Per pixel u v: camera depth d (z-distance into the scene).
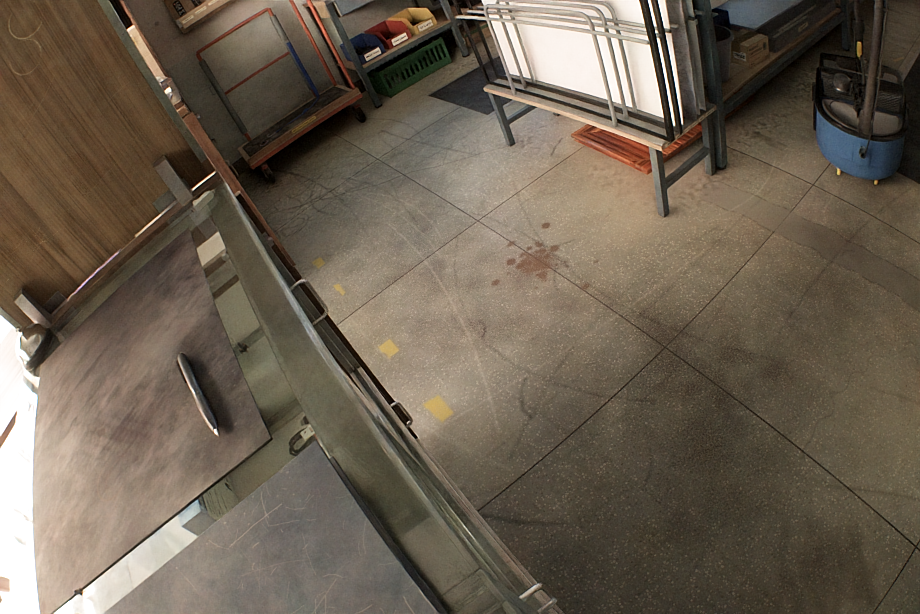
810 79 1.931
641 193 1.799
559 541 1.124
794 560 0.863
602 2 1.366
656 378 1.313
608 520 1.115
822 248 1.347
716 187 1.686
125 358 0.532
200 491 0.361
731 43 1.667
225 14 2.685
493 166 2.231
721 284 1.421
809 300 1.261
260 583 0.273
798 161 1.620
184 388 0.452
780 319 1.266
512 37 1.940
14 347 1.223
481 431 1.403
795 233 1.426
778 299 1.308
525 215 1.936
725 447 1.114
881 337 1.083
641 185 1.827
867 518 0.830
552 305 1.606
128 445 0.429
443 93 2.959
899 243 1.222
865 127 1.129
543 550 1.123
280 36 2.876
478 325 1.659
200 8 2.427
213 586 0.279
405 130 2.781
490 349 1.579
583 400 1.354
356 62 2.923
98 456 0.435
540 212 1.918
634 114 1.591
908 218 1.257
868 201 1.375
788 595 0.818
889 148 1.215
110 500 0.388
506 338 1.585
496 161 2.251
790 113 1.814
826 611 0.748
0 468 2.216
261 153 2.819
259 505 0.313
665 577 0.972
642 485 1.140
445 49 3.217
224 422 0.402
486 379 1.512
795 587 0.822
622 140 1.992
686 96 1.448
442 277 1.867
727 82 1.652
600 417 1.302
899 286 1.140
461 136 2.513
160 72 2.258
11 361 1.165
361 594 0.251
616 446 1.232
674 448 1.168
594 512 1.141
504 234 1.904
